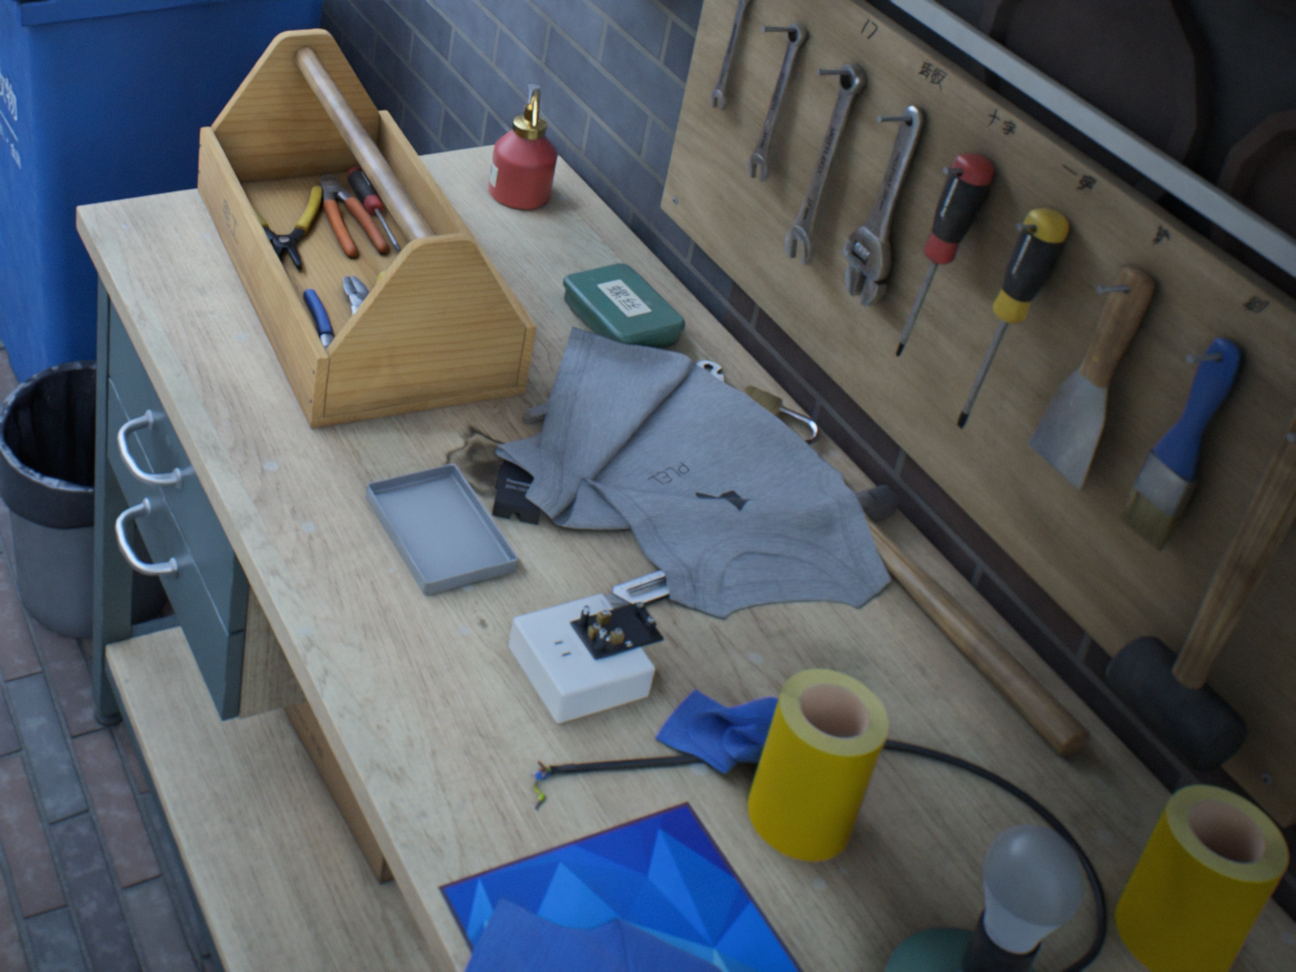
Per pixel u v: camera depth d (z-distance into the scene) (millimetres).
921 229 1504
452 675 1363
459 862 1213
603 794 1277
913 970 1140
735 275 1776
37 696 2292
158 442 1783
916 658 1429
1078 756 1354
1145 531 1288
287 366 1662
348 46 2705
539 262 1891
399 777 1272
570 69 2067
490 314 1612
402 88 2533
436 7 2390
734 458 1625
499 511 1524
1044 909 1035
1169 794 1330
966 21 1470
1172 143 1263
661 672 1387
